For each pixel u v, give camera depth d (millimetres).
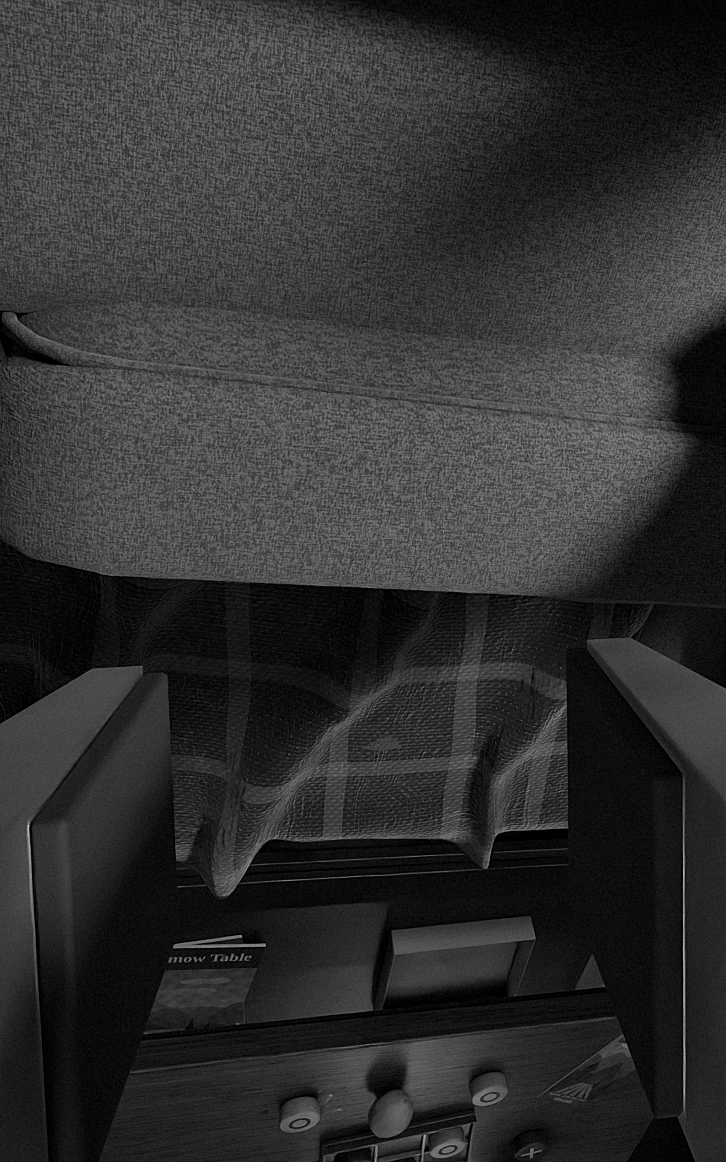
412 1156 1634
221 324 386
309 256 384
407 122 365
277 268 384
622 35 379
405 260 394
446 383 412
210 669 936
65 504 370
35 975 63
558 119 378
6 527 375
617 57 375
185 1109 1407
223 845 1027
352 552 406
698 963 67
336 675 957
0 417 359
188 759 994
